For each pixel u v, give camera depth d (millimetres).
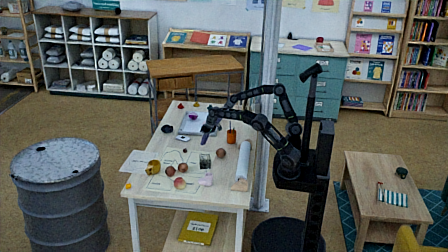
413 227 3806
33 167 3026
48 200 2916
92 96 6182
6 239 3522
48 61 6126
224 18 5811
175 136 3381
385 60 5702
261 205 3978
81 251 3211
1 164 4528
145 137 5156
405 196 3489
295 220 3474
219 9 5762
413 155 4963
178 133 3407
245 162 2894
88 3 5934
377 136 5363
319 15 5647
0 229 3627
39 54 6313
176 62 4756
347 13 5593
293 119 2979
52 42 6197
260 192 3869
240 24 5824
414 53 5506
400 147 5126
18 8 5853
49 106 5864
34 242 3121
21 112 5669
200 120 3603
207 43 5492
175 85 4496
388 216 3275
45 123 5406
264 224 3418
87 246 3232
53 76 6303
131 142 5036
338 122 5689
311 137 5285
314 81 2617
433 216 3955
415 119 5846
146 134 5225
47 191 2864
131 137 5146
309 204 2930
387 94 5883
